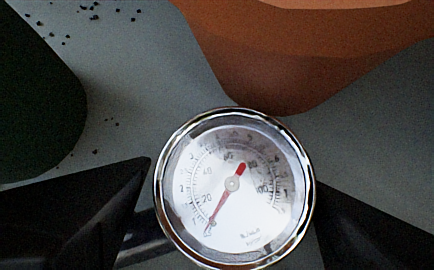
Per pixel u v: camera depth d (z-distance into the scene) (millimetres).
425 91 111
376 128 109
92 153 120
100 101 127
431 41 117
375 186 103
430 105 110
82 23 141
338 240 73
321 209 86
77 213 53
